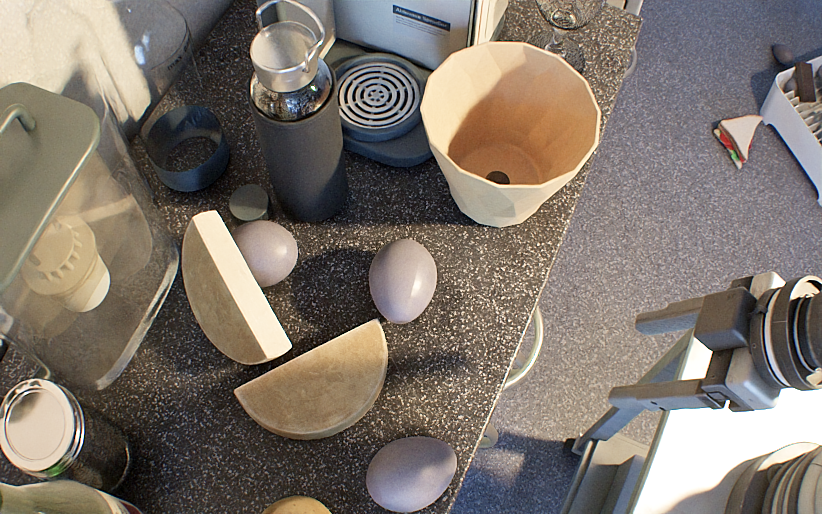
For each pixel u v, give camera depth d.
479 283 0.699
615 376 1.595
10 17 0.516
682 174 1.798
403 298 0.634
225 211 0.727
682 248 1.717
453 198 0.730
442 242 0.715
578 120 0.661
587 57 0.808
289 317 0.684
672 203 1.765
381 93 0.749
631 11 0.903
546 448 1.533
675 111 1.875
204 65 0.799
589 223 1.740
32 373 0.658
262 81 0.551
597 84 0.793
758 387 0.420
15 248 0.436
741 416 0.805
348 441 0.640
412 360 0.670
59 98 0.482
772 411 0.806
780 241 1.729
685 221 1.746
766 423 0.801
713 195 1.776
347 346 0.643
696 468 0.782
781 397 0.813
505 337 0.679
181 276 0.699
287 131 0.579
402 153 0.725
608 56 0.809
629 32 0.825
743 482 0.746
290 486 0.624
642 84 1.907
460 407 0.653
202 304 0.652
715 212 1.758
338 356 0.639
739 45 1.982
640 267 1.697
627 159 1.812
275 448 0.637
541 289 0.698
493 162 0.743
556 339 1.628
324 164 0.637
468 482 1.505
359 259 0.708
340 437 0.642
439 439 0.642
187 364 0.665
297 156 0.612
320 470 0.630
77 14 0.603
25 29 0.543
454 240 0.716
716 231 1.737
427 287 0.646
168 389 0.656
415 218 0.725
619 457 1.307
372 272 0.653
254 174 0.743
